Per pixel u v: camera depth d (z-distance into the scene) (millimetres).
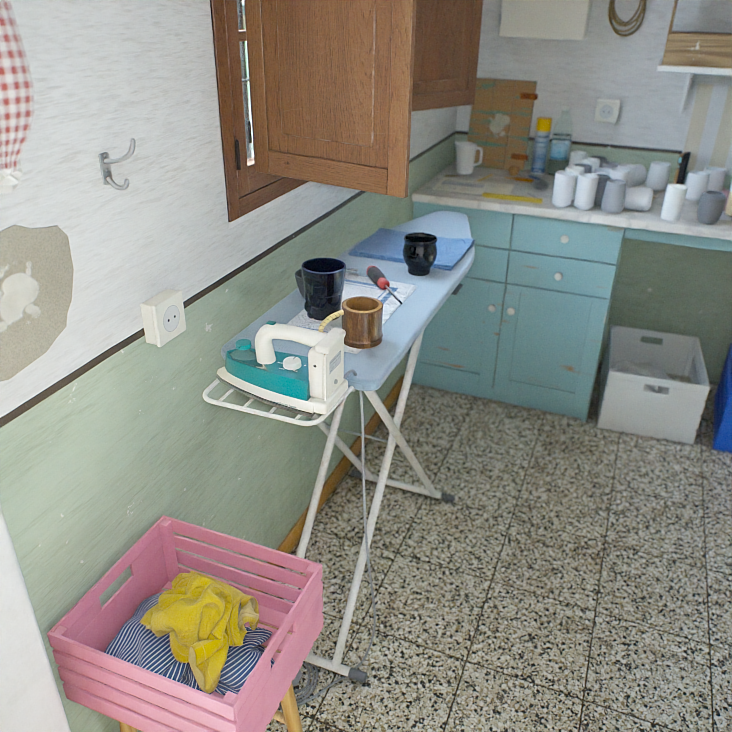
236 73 1434
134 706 1190
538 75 2898
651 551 2238
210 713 1113
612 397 2780
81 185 1096
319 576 1340
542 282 2674
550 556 2211
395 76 1269
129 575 1420
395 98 1286
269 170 1511
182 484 1543
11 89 780
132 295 1262
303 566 1356
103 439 1263
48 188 1035
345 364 1427
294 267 1861
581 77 2842
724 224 2399
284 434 2008
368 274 1823
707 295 3042
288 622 1229
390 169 1352
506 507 2415
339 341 1259
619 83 2801
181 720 1151
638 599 2061
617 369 2960
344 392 1362
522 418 2913
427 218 2341
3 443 1049
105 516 1310
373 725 1698
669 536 2301
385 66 1276
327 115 1380
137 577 1402
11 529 1096
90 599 1274
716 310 3057
